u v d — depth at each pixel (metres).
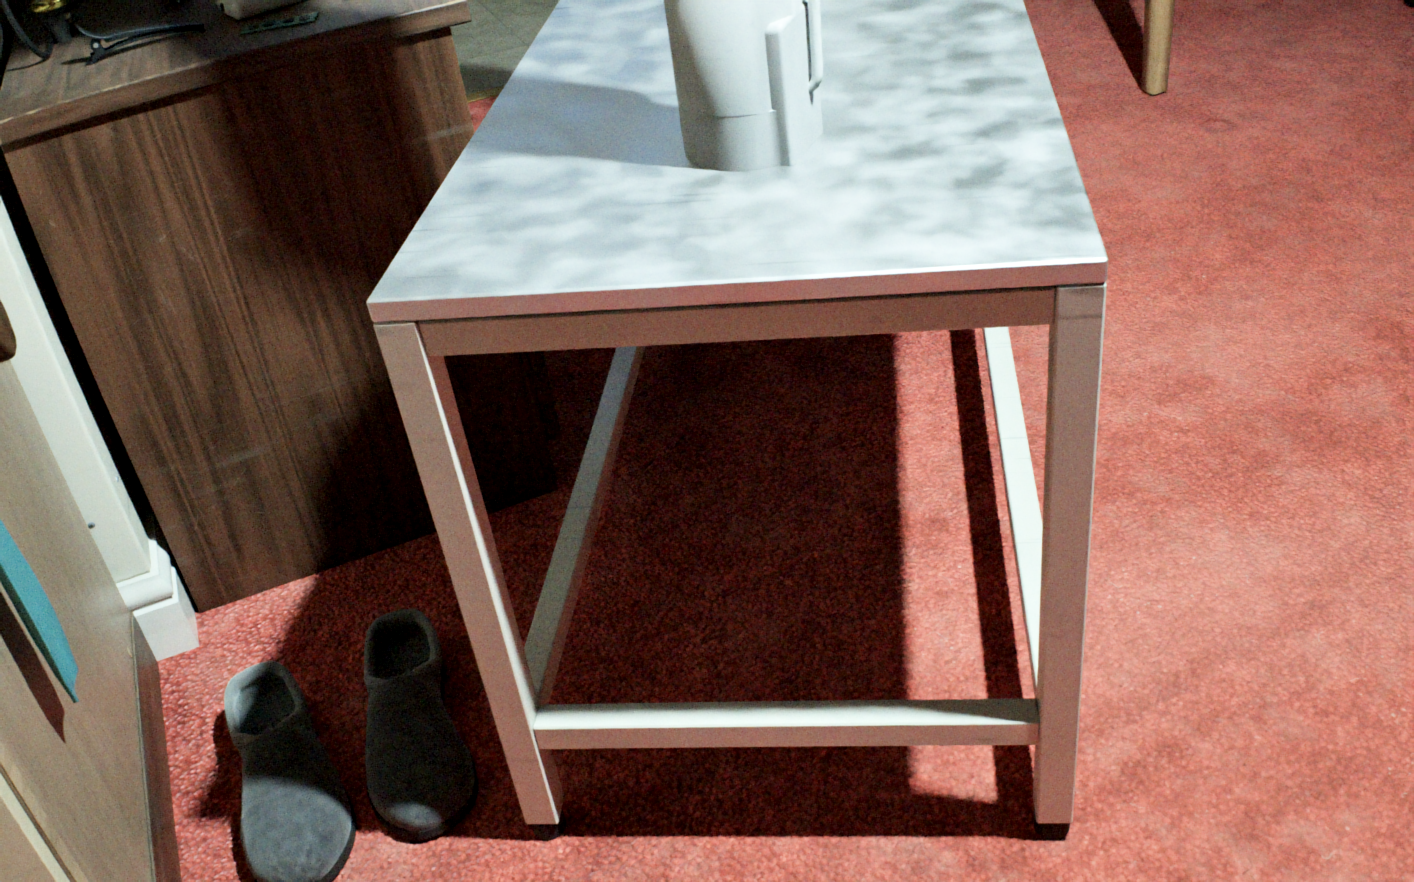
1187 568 1.245
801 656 1.205
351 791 1.132
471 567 0.897
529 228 0.839
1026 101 0.922
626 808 1.083
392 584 1.360
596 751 1.138
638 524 1.396
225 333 1.220
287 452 1.306
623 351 1.440
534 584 1.334
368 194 1.211
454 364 1.334
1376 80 2.184
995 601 1.237
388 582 1.363
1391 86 2.157
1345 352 1.516
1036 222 0.766
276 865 1.025
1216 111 2.134
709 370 1.641
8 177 1.162
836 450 1.468
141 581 1.258
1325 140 2.001
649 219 0.830
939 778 1.072
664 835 1.056
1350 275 1.658
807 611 1.255
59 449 1.166
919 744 0.962
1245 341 1.559
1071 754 0.952
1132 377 1.522
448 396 0.836
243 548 1.339
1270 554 1.248
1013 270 0.730
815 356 1.640
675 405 1.582
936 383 1.558
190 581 1.332
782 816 1.059
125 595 1.255
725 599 1.282
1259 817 1.004
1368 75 2.205
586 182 0.890
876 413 1.520
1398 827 0.976
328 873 1.044
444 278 0.792
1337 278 1.656
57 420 1.152
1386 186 1.854
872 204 0.811
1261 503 1.311
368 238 1.232
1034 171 0.824
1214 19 2.505
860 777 1.082
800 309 0.758
